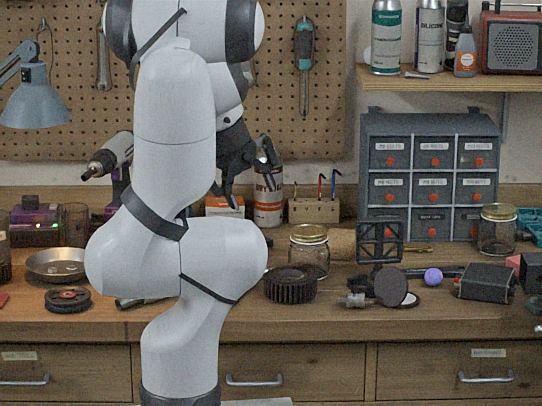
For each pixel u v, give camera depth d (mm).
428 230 2648
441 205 2651
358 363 2374
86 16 2671
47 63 2704
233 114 2190
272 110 2746
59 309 2329
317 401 2404
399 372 2382
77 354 2360
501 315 2320
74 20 2674
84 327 2305
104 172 2503
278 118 2753
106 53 2699
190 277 1731
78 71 2711
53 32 2682
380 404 2404
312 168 2819
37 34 2682
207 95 1649
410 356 2371
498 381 2348
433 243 2669
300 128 2761
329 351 2364
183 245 1727
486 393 2400
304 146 2774
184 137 1643
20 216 2664
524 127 2793
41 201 2808
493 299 2366
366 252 2467
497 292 2359
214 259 1730
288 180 2827
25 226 2647
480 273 2402
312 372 2379
